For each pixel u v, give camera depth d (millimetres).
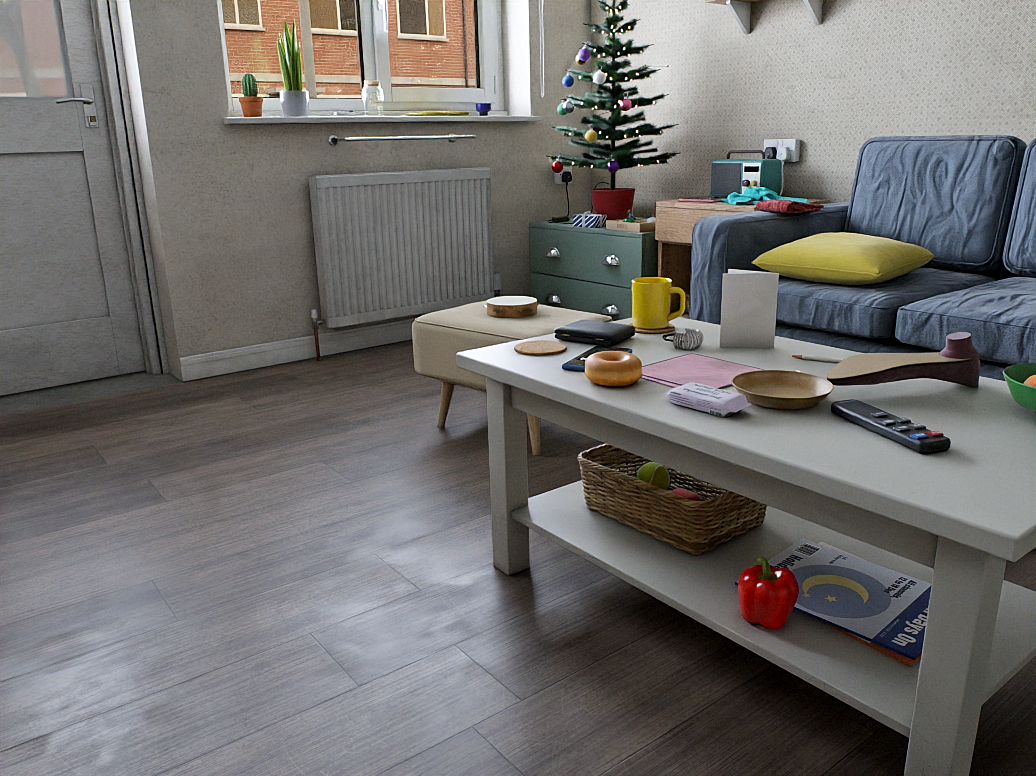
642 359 1469
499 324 2230
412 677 1325
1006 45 2495
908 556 948
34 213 2881
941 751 940
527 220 3898
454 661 1364
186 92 2864
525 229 3902
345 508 1955
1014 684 1263
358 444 2374
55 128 2853
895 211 2570
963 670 900
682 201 3116
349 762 1143
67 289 2998
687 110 3526
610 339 1553
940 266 2507
